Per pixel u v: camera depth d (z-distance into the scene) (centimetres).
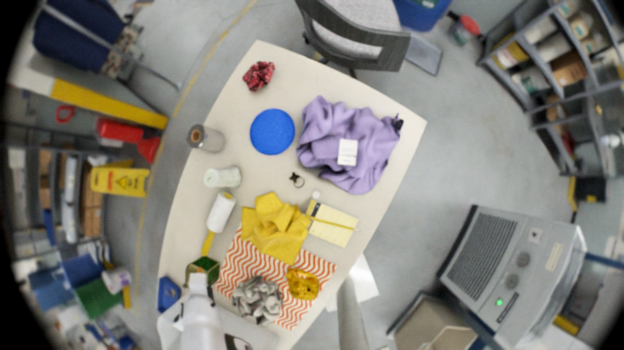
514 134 135.1
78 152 75.2
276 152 47.8
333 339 128.5
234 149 48.8
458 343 88.5
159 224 133.0
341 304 98.3
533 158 134.1
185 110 136.9
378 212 48.1
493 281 72.8
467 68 137.7
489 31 118.2
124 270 124.5
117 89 97.3
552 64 73.1
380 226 132.8
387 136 42.2
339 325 81.3
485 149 134.6
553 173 133.1
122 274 117.4
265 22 139.7
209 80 137.7
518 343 28.9
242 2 141.3
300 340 128.4
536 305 34.4
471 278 91.4
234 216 48.1
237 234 47.8
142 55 139.3
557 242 41.3
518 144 134.7
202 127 39.0
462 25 114.1
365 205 48.2
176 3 143.6
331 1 84.1
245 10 140.7
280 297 44.3
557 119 96.5
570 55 46.8
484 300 70.1
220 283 47.1
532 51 75.6
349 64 88.9
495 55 118.6
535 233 58.9
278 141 46.8
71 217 69.3
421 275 130.8
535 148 134.5
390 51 73.6
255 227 44.6
